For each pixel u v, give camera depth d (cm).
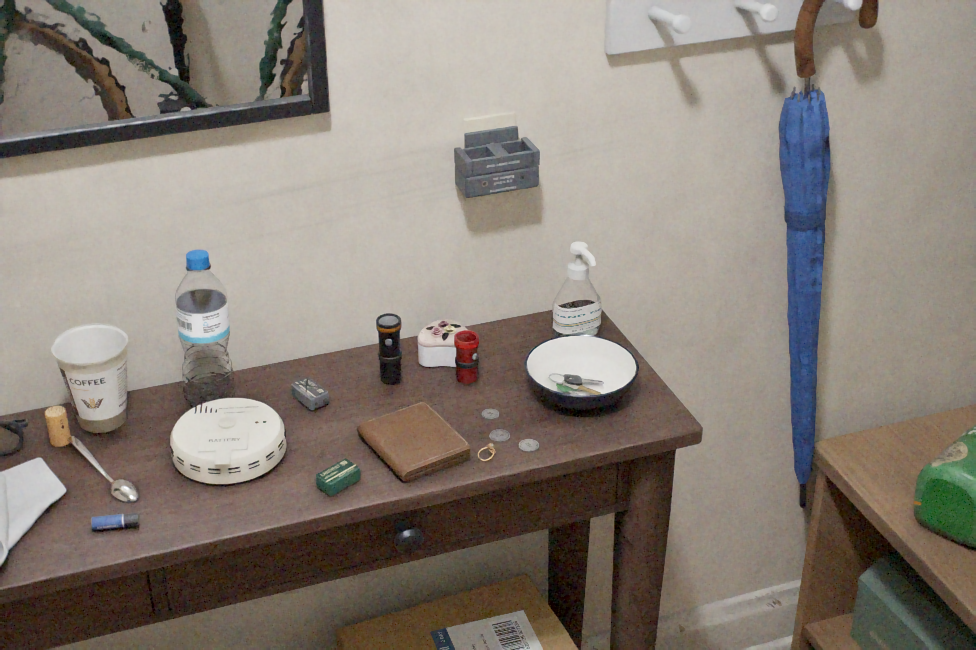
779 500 232.7
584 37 177.5
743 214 200.4
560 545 203.8
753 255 204.8
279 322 182.7
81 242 167.7
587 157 186.5
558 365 176.6
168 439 165.9
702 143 191.8
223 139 167.5
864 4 181.6
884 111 200.0
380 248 182.4
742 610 240.9
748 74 188.9
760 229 202.8
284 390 174.6
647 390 174.4
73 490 157.8
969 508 196.3
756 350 214.3
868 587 229.2
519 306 194.7
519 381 176.2
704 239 200.2
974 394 236.5
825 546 231.5
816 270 199.3
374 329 188.3
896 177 206.9
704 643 240.8
